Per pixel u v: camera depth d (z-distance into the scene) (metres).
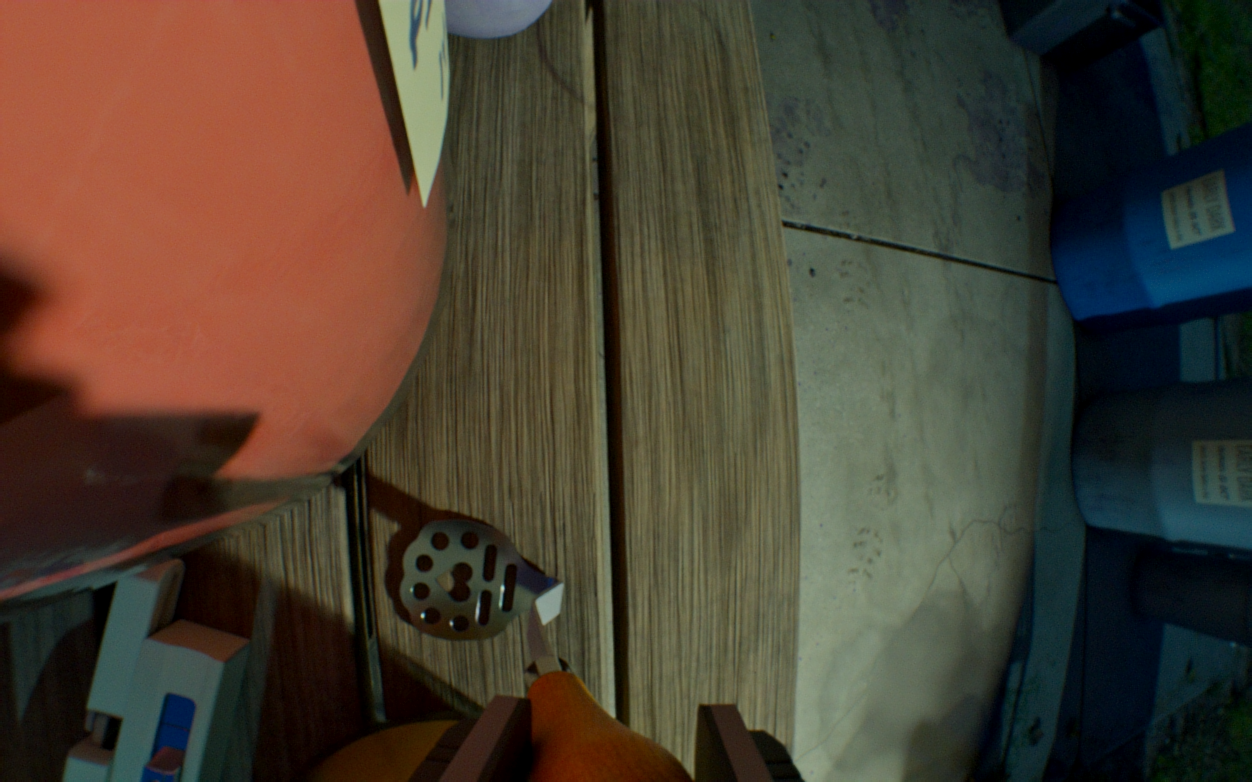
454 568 0.190
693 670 0.215
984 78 1.217
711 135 0.234
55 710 0.143
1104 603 1.249
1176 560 1.219
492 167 0.202
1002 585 1.100
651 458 0.215
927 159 1.105
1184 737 1.393
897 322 1.028
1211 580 1.108
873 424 0.990
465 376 0.195
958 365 1.082
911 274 1.053
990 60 1.236
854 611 0.956
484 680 0.190
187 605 0.161
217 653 0.149
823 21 1.042
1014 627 1.111
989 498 1.095
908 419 1.021
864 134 1.045
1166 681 1.364
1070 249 1.180
